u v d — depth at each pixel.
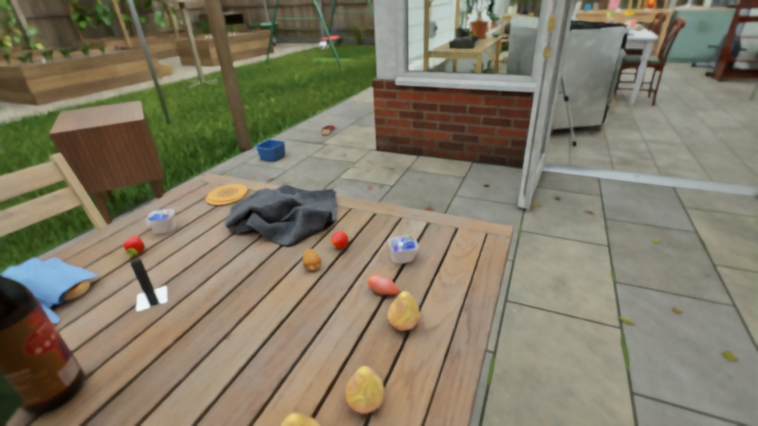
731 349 1.418
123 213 2.485
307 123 4.106
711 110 4.043
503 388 1.308
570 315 1.589
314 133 3.801
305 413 0.481
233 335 0.596
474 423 1.206
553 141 3.388
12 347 0.438
